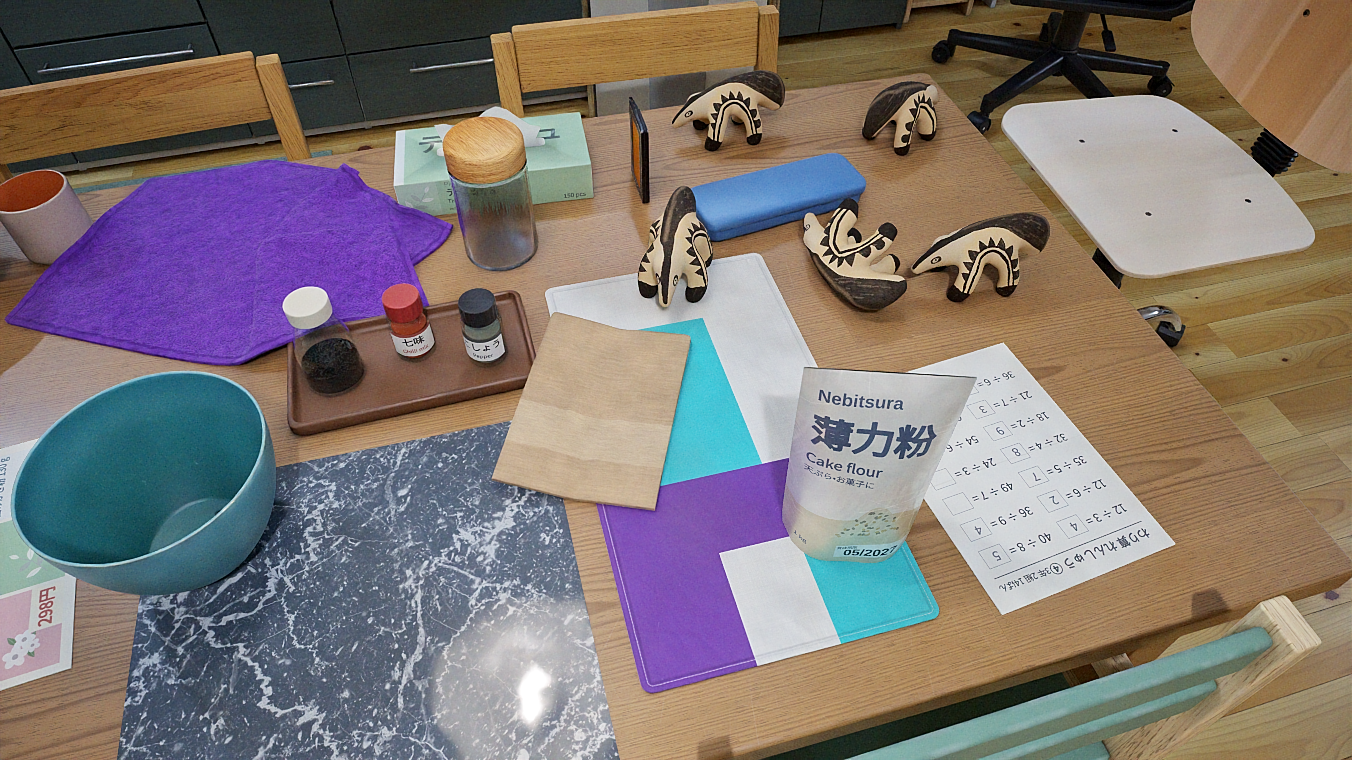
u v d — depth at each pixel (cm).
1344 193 223.3
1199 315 191.9
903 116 107.3
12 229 91.3
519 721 62.9
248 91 113.6
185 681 64.5
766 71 108.1
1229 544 73.2
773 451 79.2
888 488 64.1
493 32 225.5
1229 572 71.4
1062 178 135.9
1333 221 215.3
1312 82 126.1
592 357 85.5
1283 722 131.6
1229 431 81.4
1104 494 76.5
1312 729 130.9
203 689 64.1
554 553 72.2
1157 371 86.5
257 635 67.0
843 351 88.0
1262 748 129.0
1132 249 124.0
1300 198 221.5
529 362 85.6
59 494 65.9
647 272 90.2
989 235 88.8
